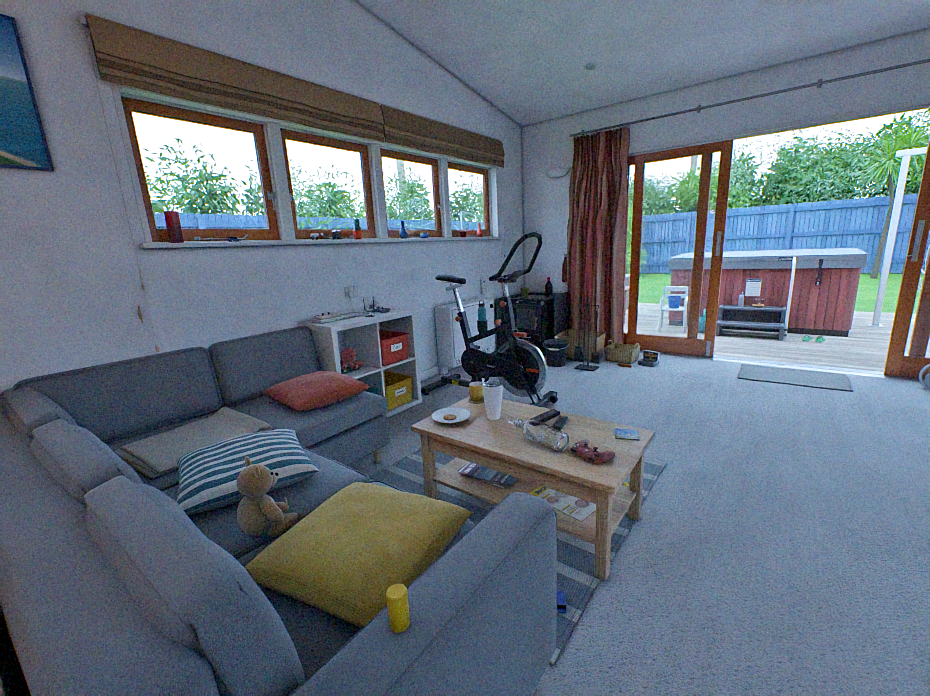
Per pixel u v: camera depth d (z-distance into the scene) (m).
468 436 1.833
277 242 2.703
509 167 4.839
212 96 2.320
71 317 2.000
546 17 3.084
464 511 1.167
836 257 4.738
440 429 1.918
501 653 0.873
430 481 2.021
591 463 1.560
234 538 1.227
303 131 2.898
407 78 3.491
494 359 3.267
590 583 1.534
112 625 0.592
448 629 0.729
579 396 3.410
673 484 2.133
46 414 1.308
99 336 2.089
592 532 1.592
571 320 4.880
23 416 1.325
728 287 5.451
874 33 3.054
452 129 3.929
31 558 0.737
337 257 3.135
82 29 1.926
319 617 0.938
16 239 1.832
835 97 3.325
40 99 1.845
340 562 0.940
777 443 2.495
